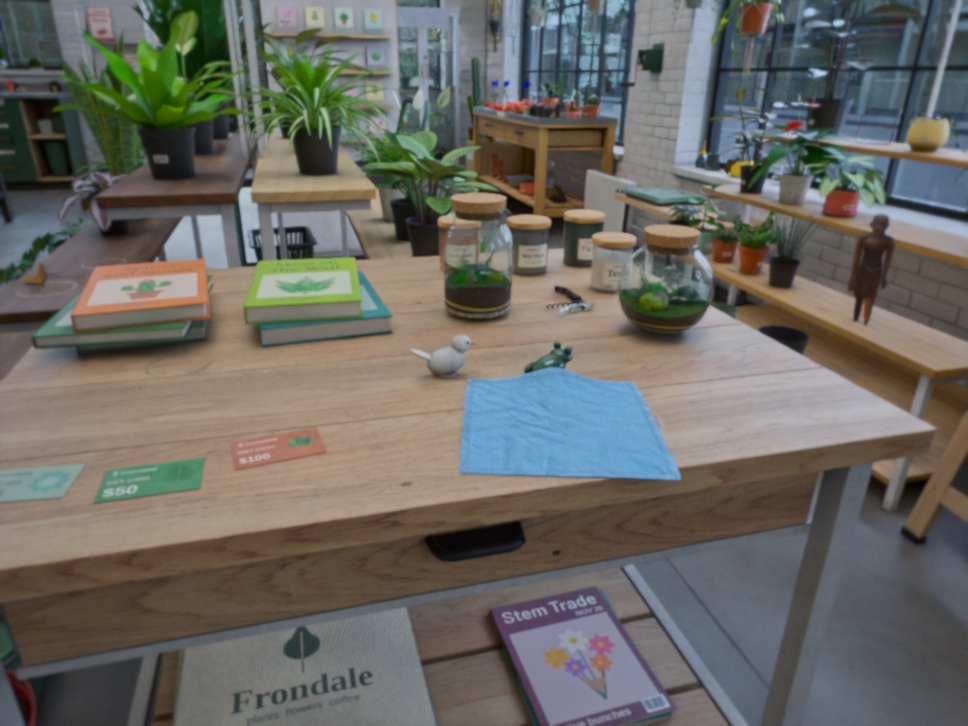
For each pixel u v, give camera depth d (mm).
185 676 1023
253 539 541
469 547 634
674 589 1554
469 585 688
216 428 692
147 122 1443
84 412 721
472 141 6402
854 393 788
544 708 1012
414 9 6906
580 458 643
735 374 835
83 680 1303
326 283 992
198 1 2124
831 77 3155
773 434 695
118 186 1389
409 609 1216
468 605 1227
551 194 5409
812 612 830
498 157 6238
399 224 1892
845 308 2094
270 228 1400
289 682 1013
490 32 7436
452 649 1133
